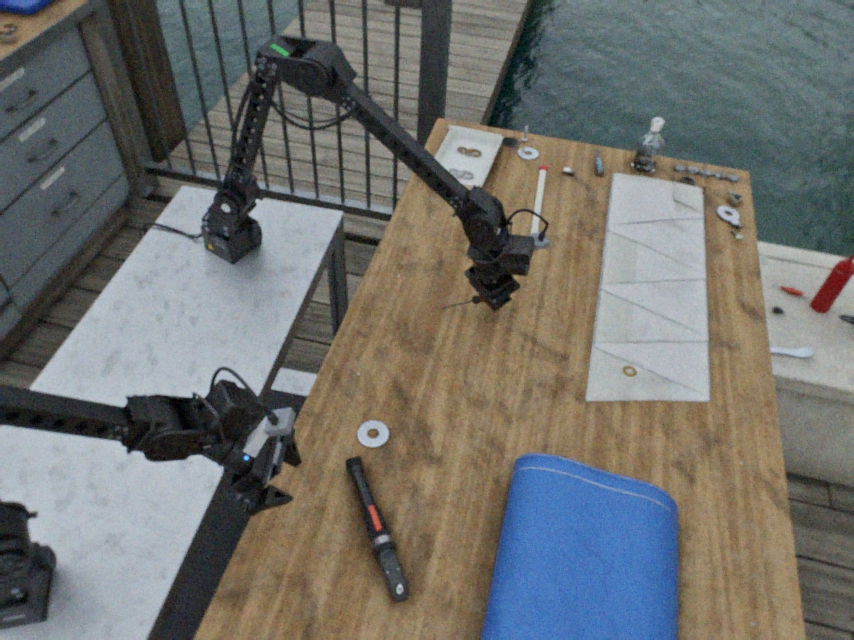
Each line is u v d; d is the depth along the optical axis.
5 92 2.035
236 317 1.415
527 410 1.320
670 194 1.800
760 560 1.130
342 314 1.882
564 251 1.645
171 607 1.057
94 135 2.462
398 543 1.126
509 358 1.408
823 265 2.154
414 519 1.157
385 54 3.977
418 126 2.401
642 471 1.237
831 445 2.013
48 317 2.482
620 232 1.689
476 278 1.415
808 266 2.147
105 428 0.855
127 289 1.458
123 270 1.497
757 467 1.253
